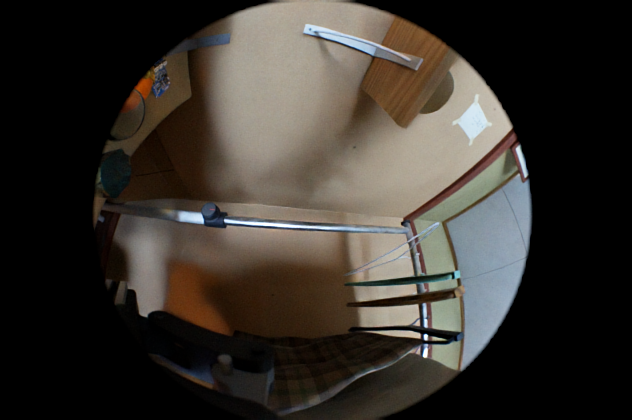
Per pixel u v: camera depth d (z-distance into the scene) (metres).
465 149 0.343
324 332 0.474
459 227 0.863
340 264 0.631
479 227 0.680
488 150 0.309
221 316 0.407
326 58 0.184
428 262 0.772
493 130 0.224
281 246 0.603
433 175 0.496
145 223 0.442
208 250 0.507
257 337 0.285
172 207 0.528
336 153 0.420
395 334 0.514
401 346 0.161
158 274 0.382
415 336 0.518
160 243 0.440
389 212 0.794
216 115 0.269
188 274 0.436
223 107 0.255
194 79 0.170
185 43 0.075
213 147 0.354
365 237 0.731
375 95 0.189
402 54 0.104
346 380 0.109
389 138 0.362
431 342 0.142
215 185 0.508
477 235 0.691
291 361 0.190
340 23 0.113
